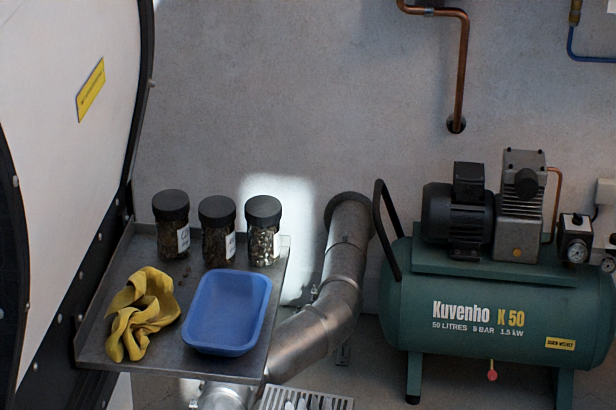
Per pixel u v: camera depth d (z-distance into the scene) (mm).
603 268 2558
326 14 2692
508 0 2603
